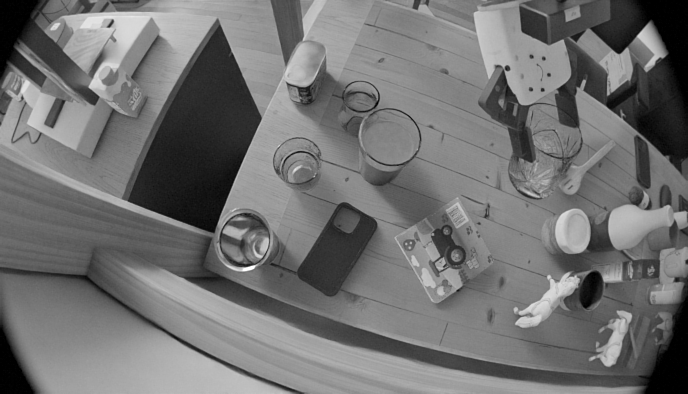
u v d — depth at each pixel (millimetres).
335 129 615
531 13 174
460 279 548
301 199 587
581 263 564
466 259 555
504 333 538
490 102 274
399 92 633
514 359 526
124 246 334
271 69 1471
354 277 561
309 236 574
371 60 648
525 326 484
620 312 495
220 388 208
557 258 567
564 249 509
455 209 573
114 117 583
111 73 447
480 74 648
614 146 625
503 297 553
